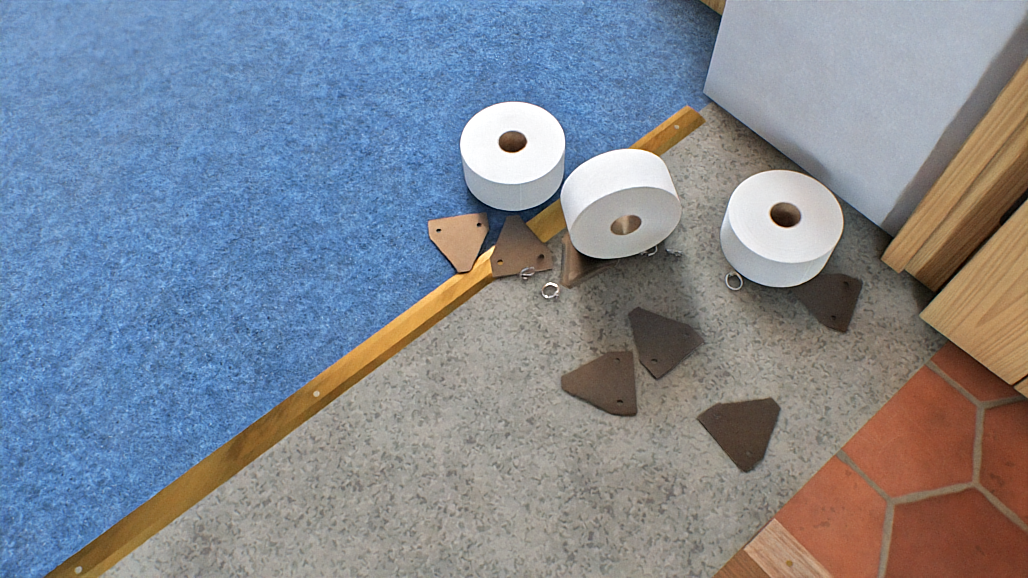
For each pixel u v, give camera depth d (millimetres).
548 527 816
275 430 871
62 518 833
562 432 864
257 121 1090
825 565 791
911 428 856
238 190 1034
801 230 910
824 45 878
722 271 957
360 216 1009
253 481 847
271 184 1037
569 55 1135
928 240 891
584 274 957
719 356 903
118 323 944
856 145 930
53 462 863
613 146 1053
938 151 843
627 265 964
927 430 855
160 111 1104
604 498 828
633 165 872
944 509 814
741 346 908
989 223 811
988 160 756
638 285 950
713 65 1044
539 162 970
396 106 1097
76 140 1082
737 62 1004
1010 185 765
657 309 934
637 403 878
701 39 1144
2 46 1174
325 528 821
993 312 816
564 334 921
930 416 862
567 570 795
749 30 954
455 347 917
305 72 1132
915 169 883
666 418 869
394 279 963
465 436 865
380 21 1178
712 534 808
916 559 791
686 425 864
